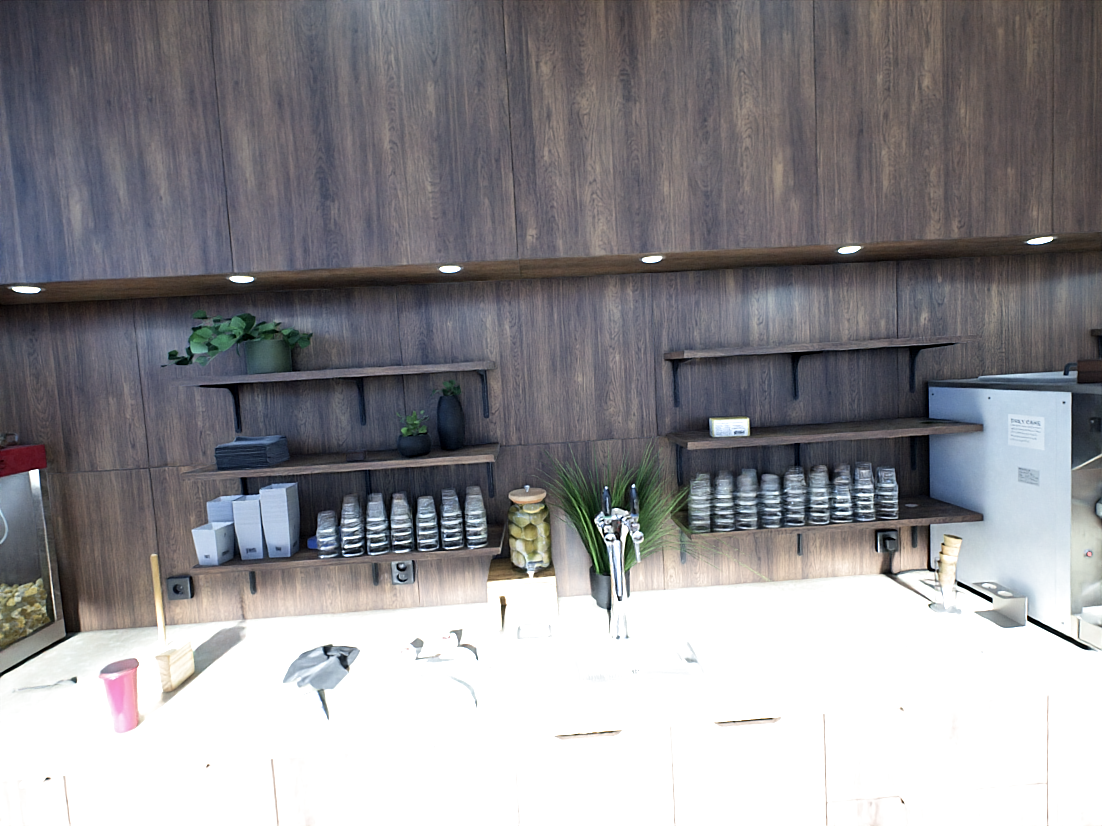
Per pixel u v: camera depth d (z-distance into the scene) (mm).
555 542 2094
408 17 1605
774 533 1833
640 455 2086
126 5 1570
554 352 2047
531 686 1524
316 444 2031
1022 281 2107
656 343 2062
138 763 1308
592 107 1644
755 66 1657
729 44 1649
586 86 1639
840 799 1414
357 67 1608
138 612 2043
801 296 2074
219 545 1779
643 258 1738
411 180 1635
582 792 1383
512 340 2038
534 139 1643
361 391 2017
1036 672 1458
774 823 1411
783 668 1543
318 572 2062
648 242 1677
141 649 1872
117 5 1569
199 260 1623
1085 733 1432
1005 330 2116
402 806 1365
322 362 2013
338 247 1638
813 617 1831
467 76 1623
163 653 1606
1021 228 1724
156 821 1341
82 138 1588
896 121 1685
